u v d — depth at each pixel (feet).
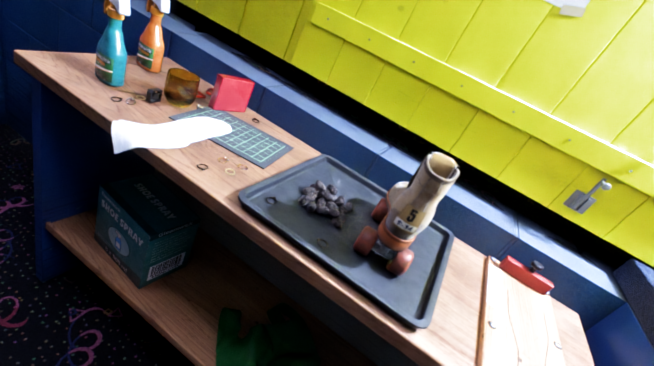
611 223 2.666
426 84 2.970
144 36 3.115
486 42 2.677
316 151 3.241
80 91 2.459
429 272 2.287
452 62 2.827
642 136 2.425
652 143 2.412
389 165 2.990
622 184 2.560
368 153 3.045
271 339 3.419
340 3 3.091
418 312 1.913
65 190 3.501
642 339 2.158
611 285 2.634
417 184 1.797
